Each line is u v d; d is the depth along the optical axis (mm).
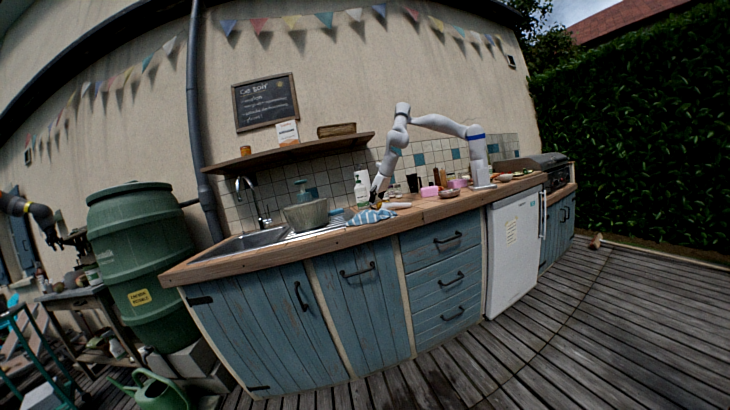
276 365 601
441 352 798
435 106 1332
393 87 1231
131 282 445
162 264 577
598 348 395
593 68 877
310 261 620
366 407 580
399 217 628
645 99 548
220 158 994
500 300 851
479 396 499
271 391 604
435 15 1253
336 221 817
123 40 563
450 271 762
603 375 284
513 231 807
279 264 537
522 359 580
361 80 1169
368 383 732
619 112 802
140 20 541
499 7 1248
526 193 810
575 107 1202
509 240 805
